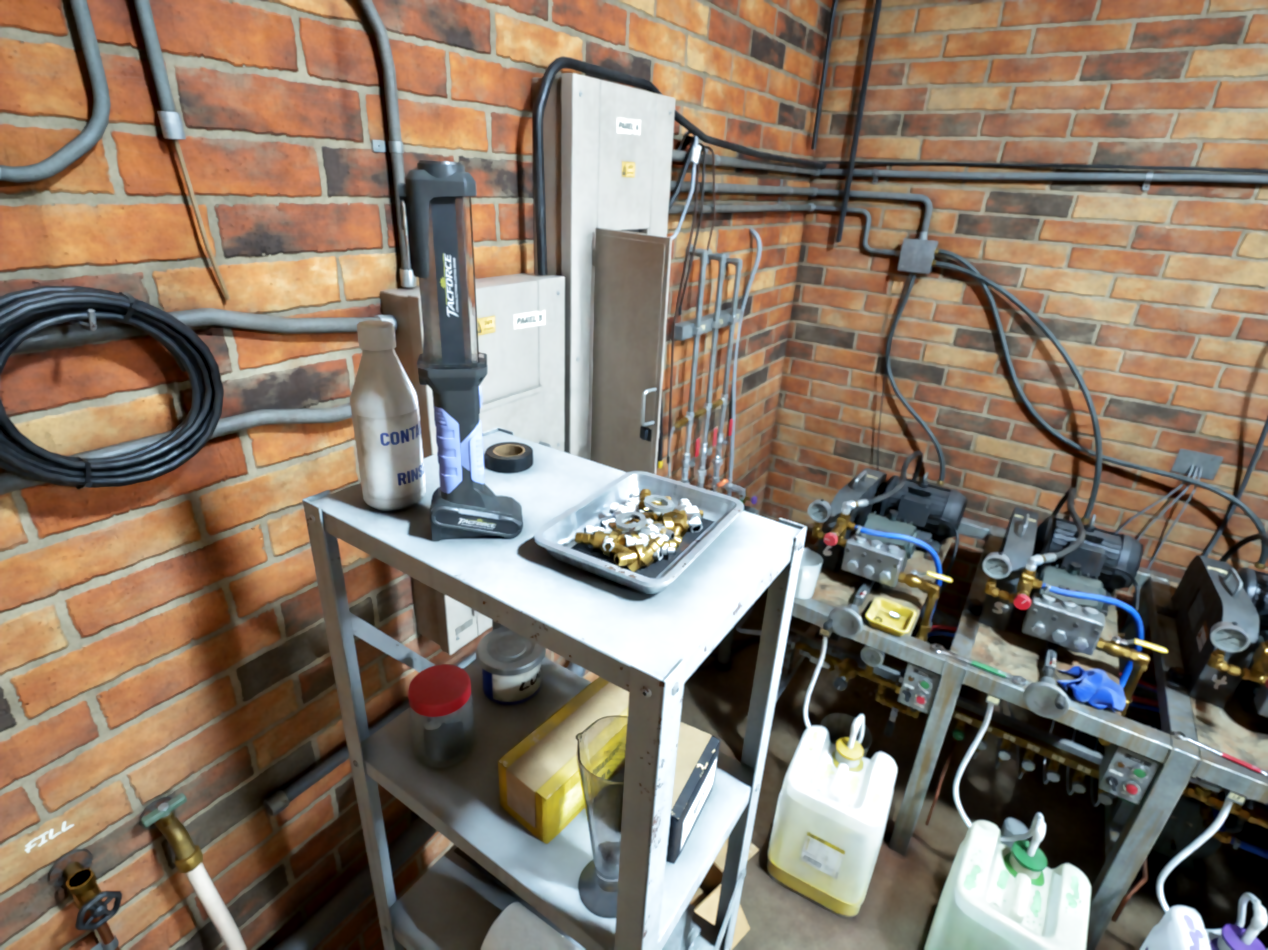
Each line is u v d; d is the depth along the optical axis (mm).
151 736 939
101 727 879
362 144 967
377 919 1477
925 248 2268
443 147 1084
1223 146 1821
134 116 736
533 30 1177
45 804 847
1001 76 2046
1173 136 1871
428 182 517
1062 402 2233
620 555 601
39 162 666
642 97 1325
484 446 879
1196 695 1561
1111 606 1908
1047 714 1508
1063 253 2100
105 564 831
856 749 1798
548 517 706
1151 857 1953
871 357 2544
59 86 679
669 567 621
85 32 668
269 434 966
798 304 2639
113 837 932
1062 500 2202
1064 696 1473
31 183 680
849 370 2608
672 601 576
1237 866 1940
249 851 1135
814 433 2777
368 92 954
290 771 1163
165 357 826
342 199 964
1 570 745
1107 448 2202
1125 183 1962
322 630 1139
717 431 2358
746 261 2182
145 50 729
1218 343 1959
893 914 1762
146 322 746
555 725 821
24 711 800
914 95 2191
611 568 575
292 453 1004
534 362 1263
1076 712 1510
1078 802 2119
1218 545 2115
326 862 1296
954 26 2072
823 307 2586
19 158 668
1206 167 1837
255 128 842
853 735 1776
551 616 548
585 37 1289
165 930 1040
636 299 1258
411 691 815
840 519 1859
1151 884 1875
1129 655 1560
